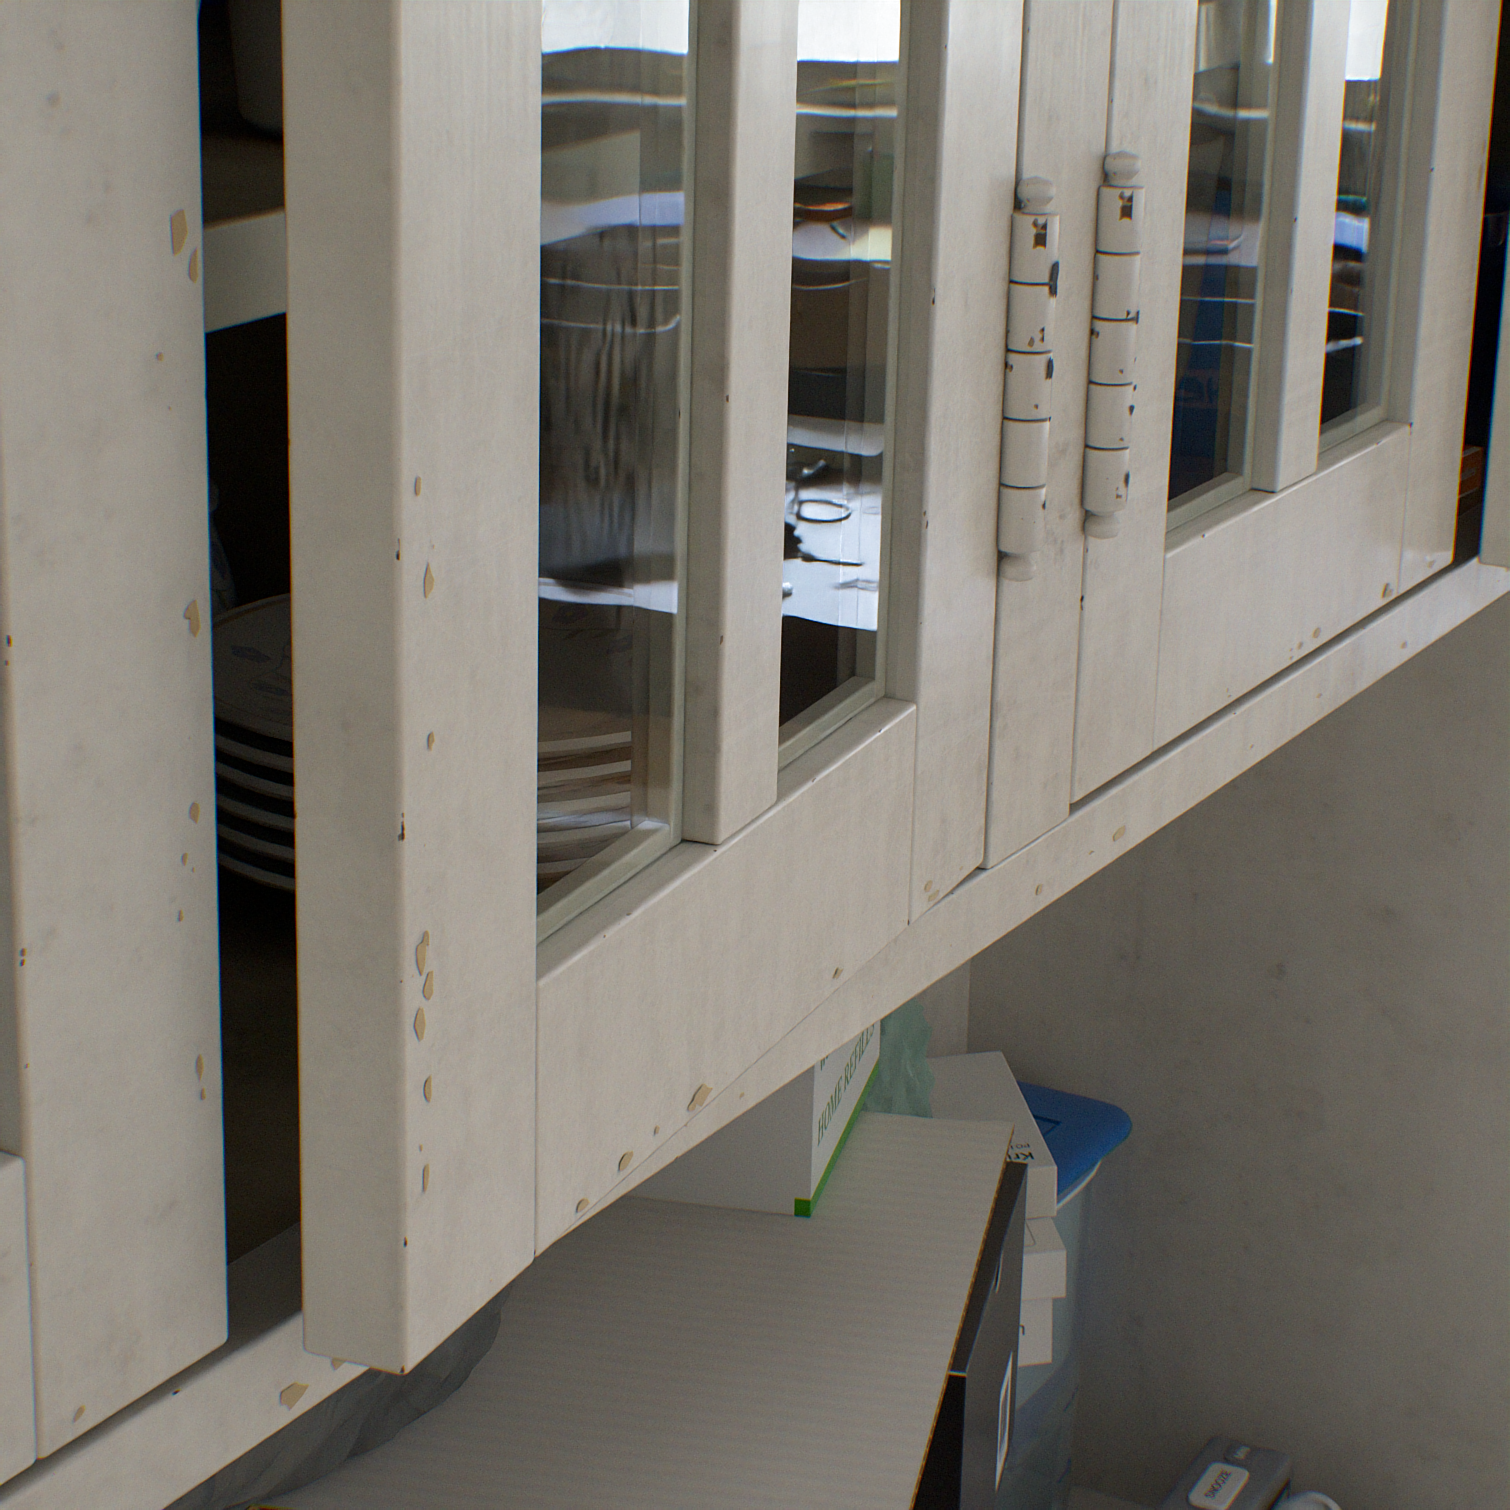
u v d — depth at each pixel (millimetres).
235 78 745
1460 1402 1649
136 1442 645
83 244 575
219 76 829
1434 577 1211
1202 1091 1674
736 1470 967
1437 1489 1667
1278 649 1085
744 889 773
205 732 626
